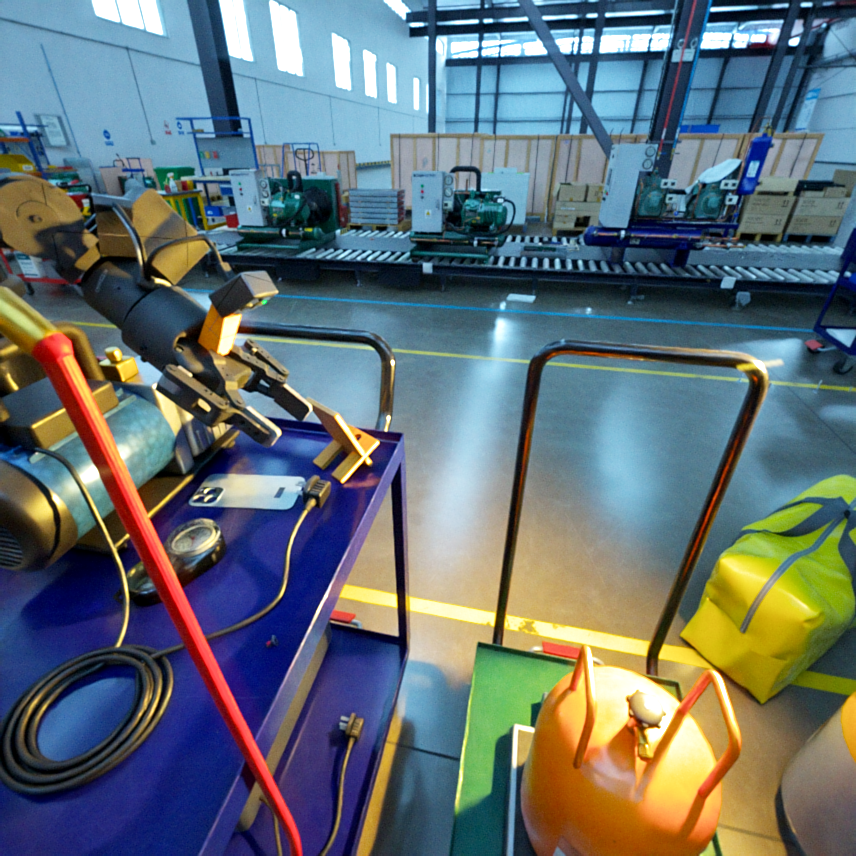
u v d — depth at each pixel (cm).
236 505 65.5
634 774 56.4
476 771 89.0
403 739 111.8
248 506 65.3
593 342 76.1
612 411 250.3
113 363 59.5
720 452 216.8
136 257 40.8
